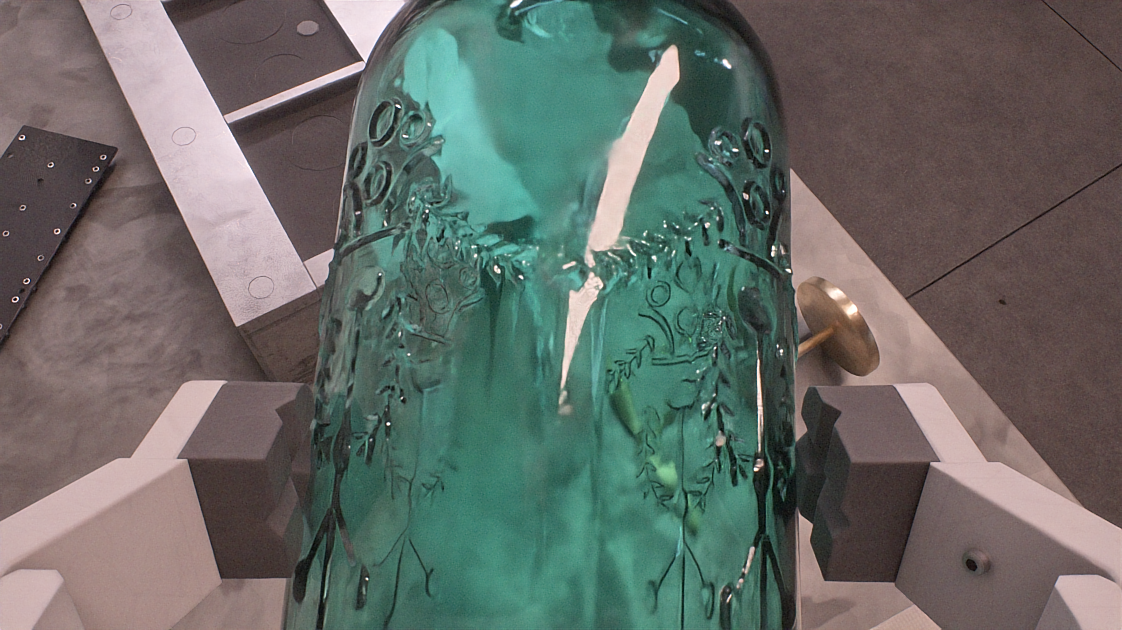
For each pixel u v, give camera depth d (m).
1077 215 1.688
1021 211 1.683
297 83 0.480
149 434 0.089
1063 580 0.069
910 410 0.093
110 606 0.081
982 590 0.082
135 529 0.082
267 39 0.494
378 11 0.494
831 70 1.828
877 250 1.614
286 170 0.452
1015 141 1.769
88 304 0.498
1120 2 2.007
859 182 1.689
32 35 0.594
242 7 0.505
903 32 1.900
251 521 0.090
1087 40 1.936
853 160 1.714
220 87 0.475
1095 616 0.065
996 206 1.684
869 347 0.456
